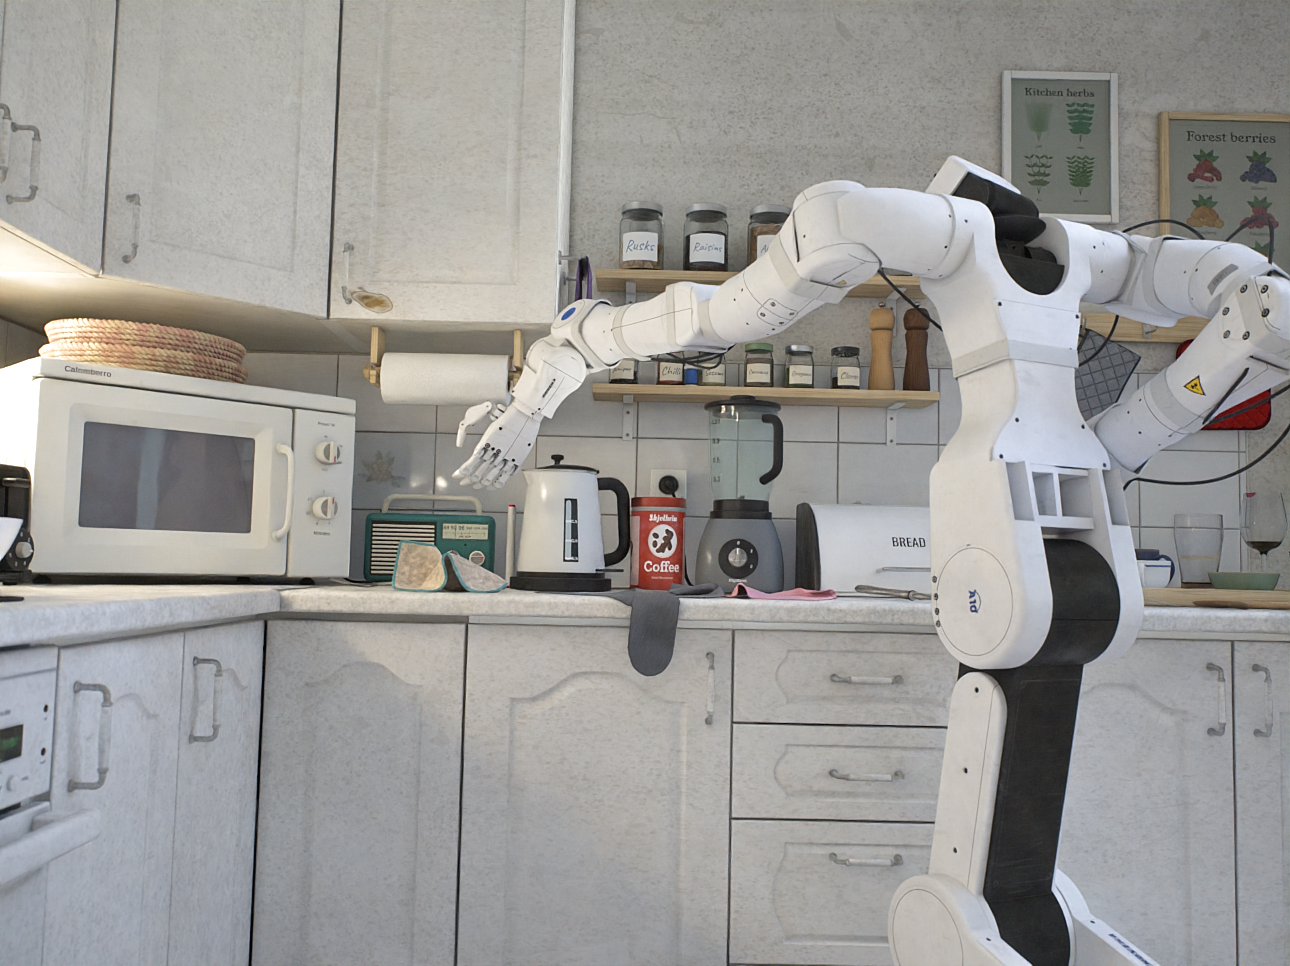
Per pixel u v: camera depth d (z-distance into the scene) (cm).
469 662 167.1
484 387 200.6
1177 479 229.4
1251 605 175.1
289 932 164.2
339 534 198.3
